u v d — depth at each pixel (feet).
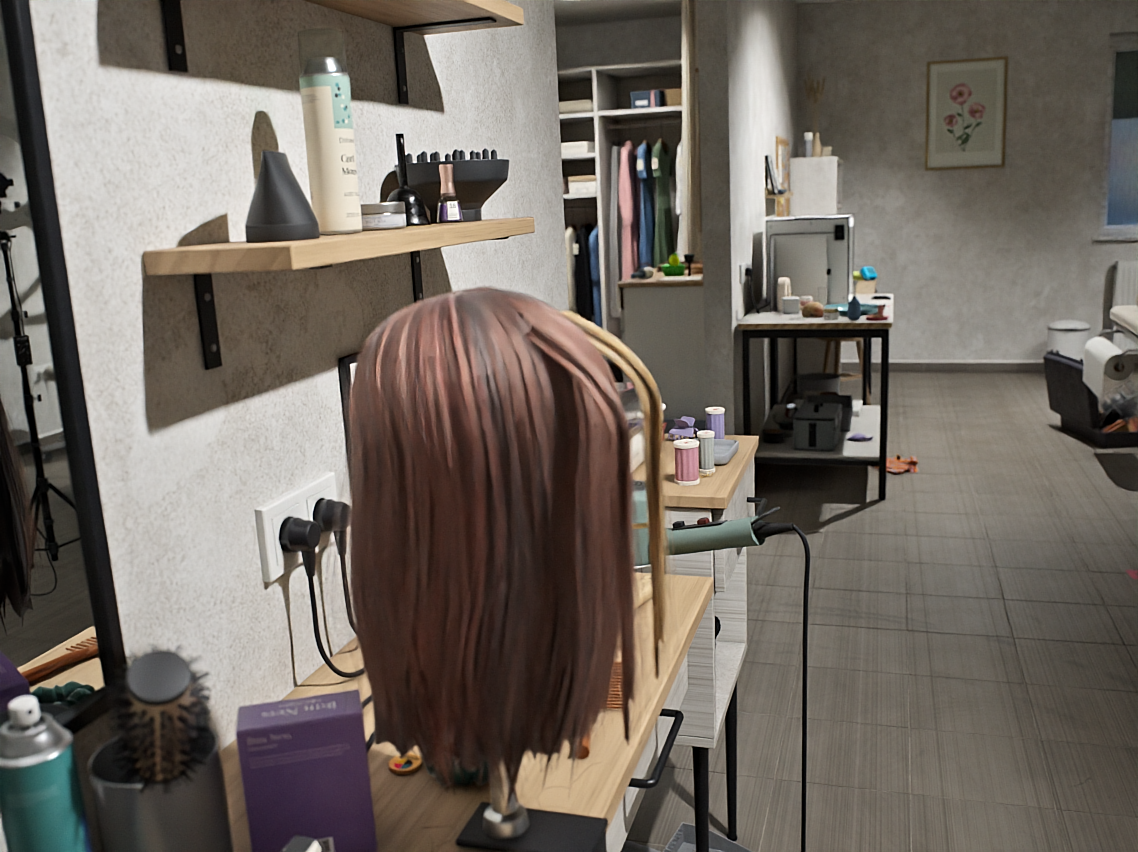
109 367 2.931
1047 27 21.534
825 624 10.529
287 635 3.839
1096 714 8.490
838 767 7.938
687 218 19.464
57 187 2.729
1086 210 22.098
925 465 16.127
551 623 2.484
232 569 3.507
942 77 22.314
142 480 3.072
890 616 10.636
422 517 2.363
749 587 11.600
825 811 7.389
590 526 2.486
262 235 3.155
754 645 10.134
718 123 13.805
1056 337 21.737
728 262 14.179
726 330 14.396
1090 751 7.952
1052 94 21.791
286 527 3.708
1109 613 10.429
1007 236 22.673
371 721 3.592
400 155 4.081
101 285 2.894
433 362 2.343
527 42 6.200
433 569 2.360
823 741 8.323
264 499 3.682
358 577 2.501
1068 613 10.472
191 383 3.282
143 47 3.030
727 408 14.639
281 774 2.742
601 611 2.567
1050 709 8.615
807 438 14.839
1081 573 11.491
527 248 6.275
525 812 2.905
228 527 3.482
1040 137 22.043
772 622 10.642
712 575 5.464
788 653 9.923
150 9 3.054
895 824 7.191
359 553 2.463
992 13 21.776
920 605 10.870
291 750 2.735
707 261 14.259
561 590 2.455
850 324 14.050
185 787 2.595
